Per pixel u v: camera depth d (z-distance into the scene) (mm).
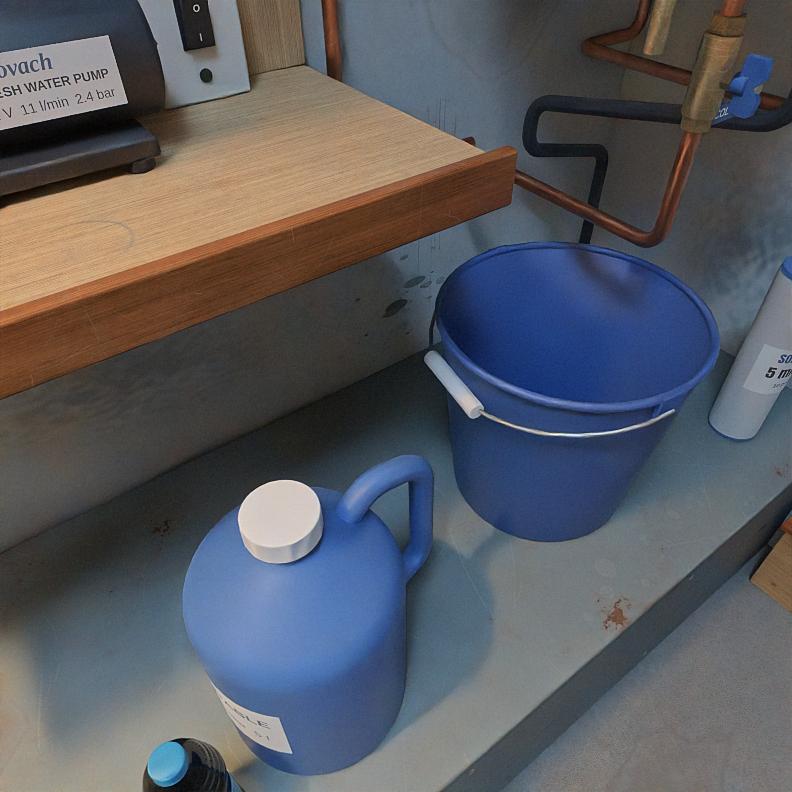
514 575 693
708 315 615
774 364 742
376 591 443
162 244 361
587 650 632
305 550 411
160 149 460
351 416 875
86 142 415
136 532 737
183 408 779
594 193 937
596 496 649
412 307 932
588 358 789
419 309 944
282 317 792
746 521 745
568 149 837
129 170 428
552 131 899
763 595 998
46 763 560
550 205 993
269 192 408
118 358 685
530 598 673
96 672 618
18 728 581
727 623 965
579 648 633
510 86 803
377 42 659
